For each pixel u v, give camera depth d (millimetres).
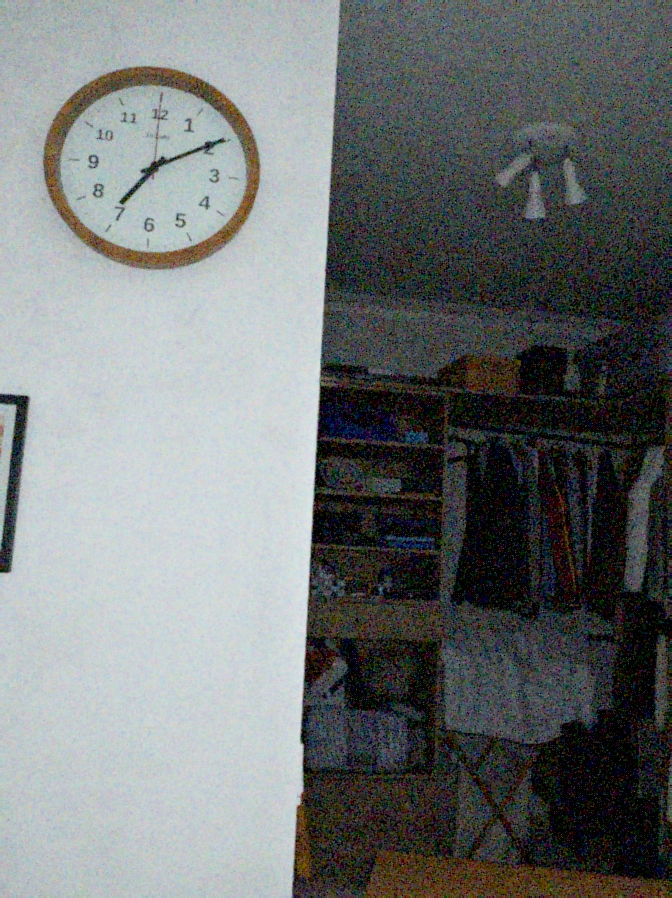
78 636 1002
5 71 1091
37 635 994
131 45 1127
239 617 1038
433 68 2100
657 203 2808
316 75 1167
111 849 973
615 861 3591
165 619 1023
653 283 3599
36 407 1034
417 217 3033
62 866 961
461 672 3382
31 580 1003
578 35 1934
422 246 3314
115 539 1027
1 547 988
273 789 1015
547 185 2720
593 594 3400
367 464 3944
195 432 1063
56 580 1008
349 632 3250
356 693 3585
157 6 1142
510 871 1517
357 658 3583
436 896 1387
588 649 3583
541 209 2512
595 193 2759
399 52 2040
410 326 4098
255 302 1103
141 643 1014
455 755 3991
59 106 1097
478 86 2170
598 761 3671
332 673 3595
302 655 1045
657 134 2359
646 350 3214
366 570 3868
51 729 981
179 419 1062
